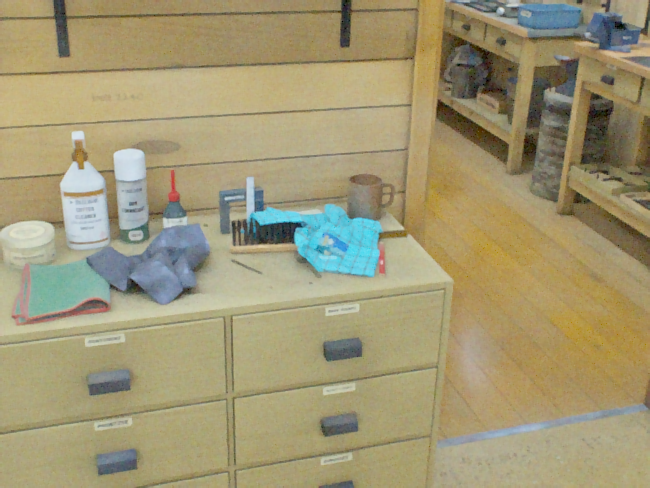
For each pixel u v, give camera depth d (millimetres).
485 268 3791
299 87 1917
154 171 1897
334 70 1926
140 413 1604
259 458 1733
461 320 3351
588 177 4146
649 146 4392
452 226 4223
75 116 1795
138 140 1857
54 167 1826
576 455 2598
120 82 1793
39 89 1750
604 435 2693
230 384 1642
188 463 1684
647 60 3727
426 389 1791
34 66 1728
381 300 1660
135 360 1551
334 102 1958
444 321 1734
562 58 4528
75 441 1584
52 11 1695
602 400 2871
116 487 1662
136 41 1768
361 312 1658
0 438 1534
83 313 1529
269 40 1852
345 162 2031
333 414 1743
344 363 1697
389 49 1944
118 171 1747
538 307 3468
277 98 1913
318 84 1928
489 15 5000
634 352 3164
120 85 1796
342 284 1669
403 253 1810
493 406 2822
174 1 1758
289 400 1695
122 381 1535
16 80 1729
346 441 1784
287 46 1870
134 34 1761
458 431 2692
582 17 4844
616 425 2744
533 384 2949
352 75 1944
